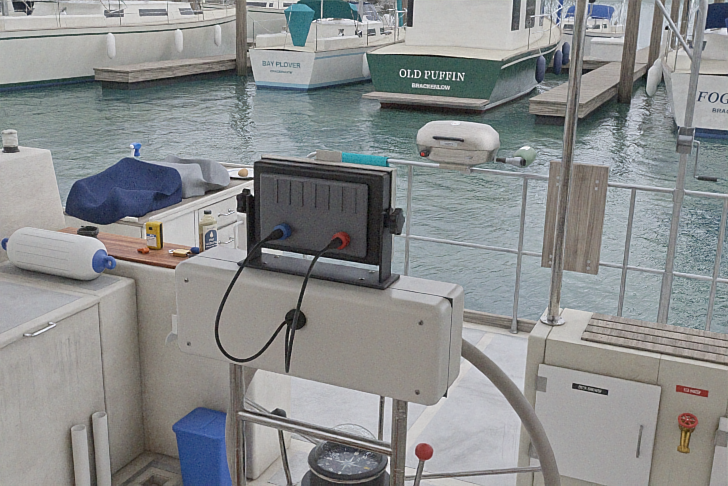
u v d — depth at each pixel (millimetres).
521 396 1593
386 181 1268
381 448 1368
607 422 2639
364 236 1275
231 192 4463
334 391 4049
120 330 3227
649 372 2563
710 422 2527
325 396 3997
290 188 1303
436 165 4746
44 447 2929
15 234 3275
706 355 2543
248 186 4614
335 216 1284
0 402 2715
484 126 4382
